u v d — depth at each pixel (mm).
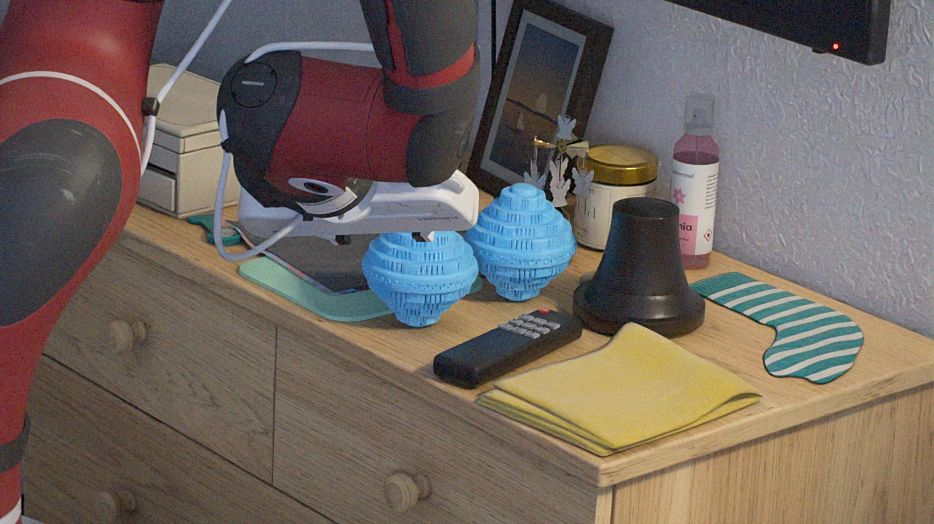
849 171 2620
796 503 2446
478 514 2398
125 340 2729
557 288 2625
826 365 2461
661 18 2776
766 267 2727
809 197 2666
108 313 2801
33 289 1860
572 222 2806
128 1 2021
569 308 2576
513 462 2348
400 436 2463
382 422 2480
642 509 2312
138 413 2791
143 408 2783
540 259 2531
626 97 2836
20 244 1846
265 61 2136
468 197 2316
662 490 2322
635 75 2820
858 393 2439
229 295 2608
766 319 2565
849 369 2468
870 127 2590
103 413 2843
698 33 2740
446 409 2386
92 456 2875
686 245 2680
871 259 2619
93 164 1878
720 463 2362
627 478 2270
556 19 2811
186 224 2742
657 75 2796
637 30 2806
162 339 2733
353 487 2532
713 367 2384
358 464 2519
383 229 2350
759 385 2422
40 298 1869
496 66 2885
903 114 2556
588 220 2719
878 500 2524
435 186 2283
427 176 2111
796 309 2590
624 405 2326
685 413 2329
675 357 2402
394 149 2093
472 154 2902
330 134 2111
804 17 2505
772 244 2715
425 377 2403
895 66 2553
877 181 2595
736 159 2732
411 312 2494
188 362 2704
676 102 2782
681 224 2675
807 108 2647
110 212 1896
